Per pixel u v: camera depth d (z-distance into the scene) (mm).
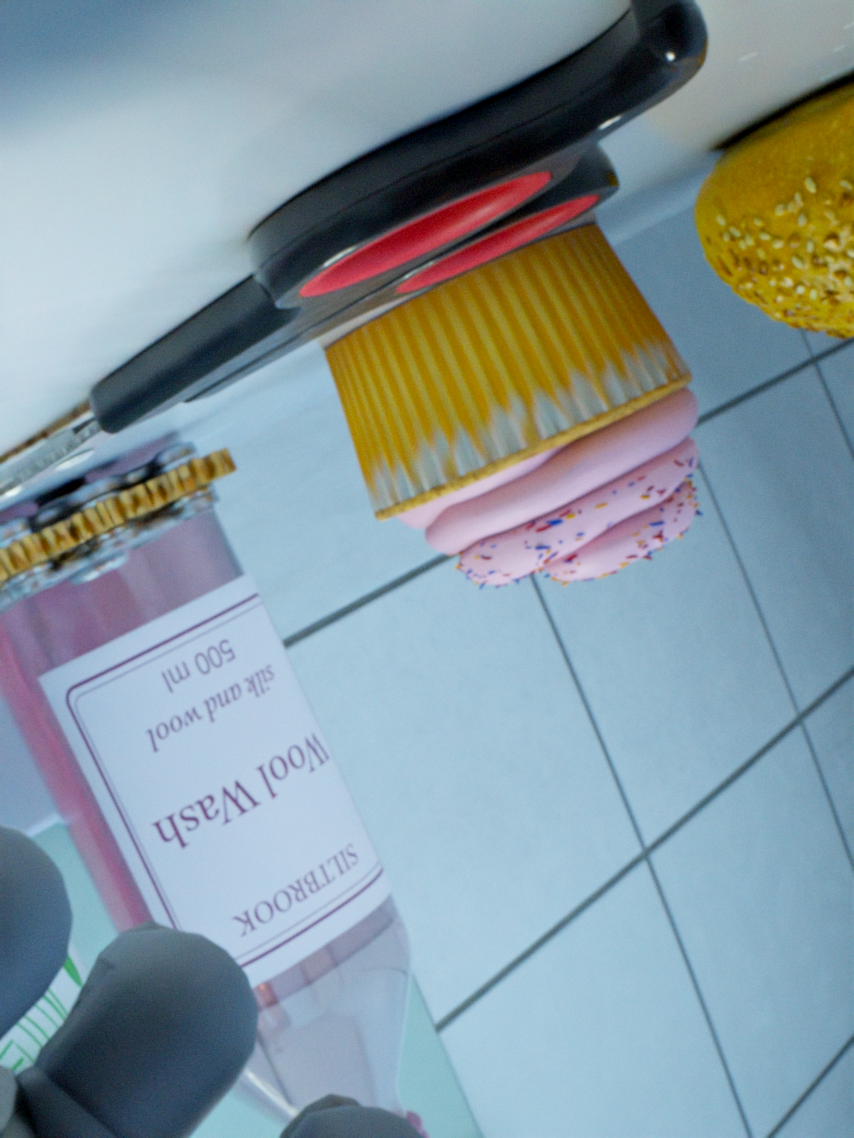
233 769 374
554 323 231
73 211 93
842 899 717
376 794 562
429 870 572
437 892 573
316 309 145
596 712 630
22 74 65
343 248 117
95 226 100
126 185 92
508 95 110
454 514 253
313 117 95
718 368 710
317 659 553
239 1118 513
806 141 182
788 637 714
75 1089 91
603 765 629
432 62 93
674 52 90
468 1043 574
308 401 377
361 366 250
